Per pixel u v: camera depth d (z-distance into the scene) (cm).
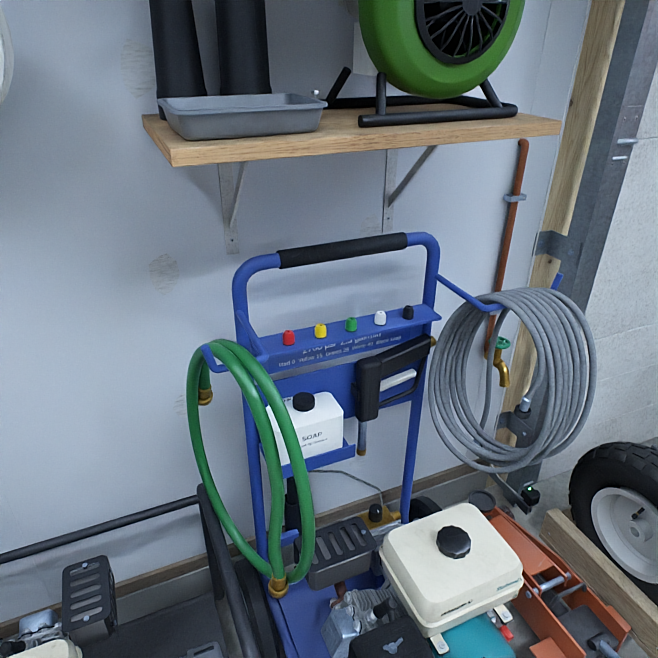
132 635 118.0
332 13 82.6
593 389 92.7
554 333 87.9
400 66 68.2
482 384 141.2
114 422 101.2
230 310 100.0
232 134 60.9
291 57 83.2
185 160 57.4
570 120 111.3
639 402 169.8
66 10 69.2
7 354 87.0
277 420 69.5
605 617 118.5
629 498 128.4
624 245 129.6
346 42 85.5
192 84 71.1
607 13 102.6
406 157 99.8
